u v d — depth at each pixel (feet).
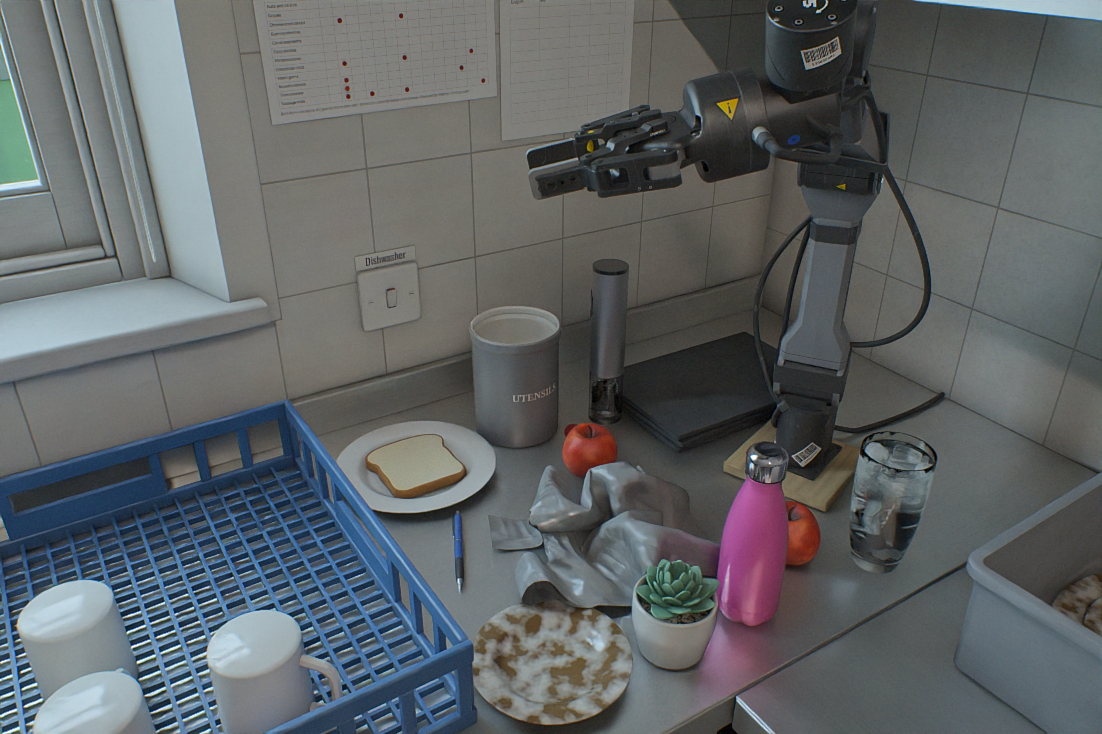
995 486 3.701
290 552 3.268
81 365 3.294
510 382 3.771
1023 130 3.692
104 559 3.215
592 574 3.077
